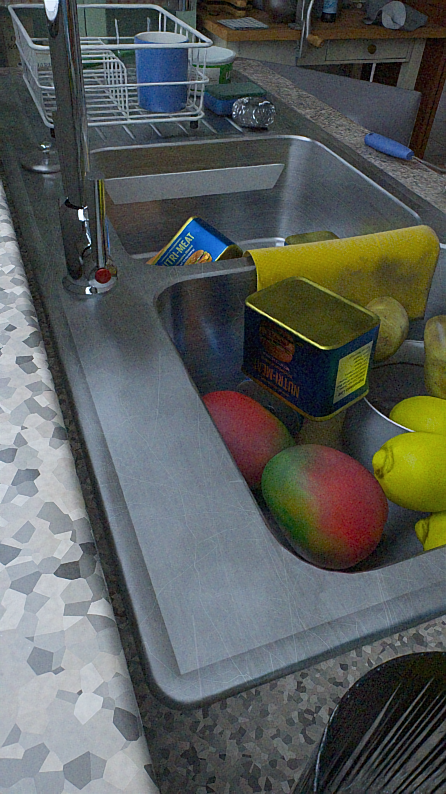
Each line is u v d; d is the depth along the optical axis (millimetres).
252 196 961
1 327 156
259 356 580
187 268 595
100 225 447
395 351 613
